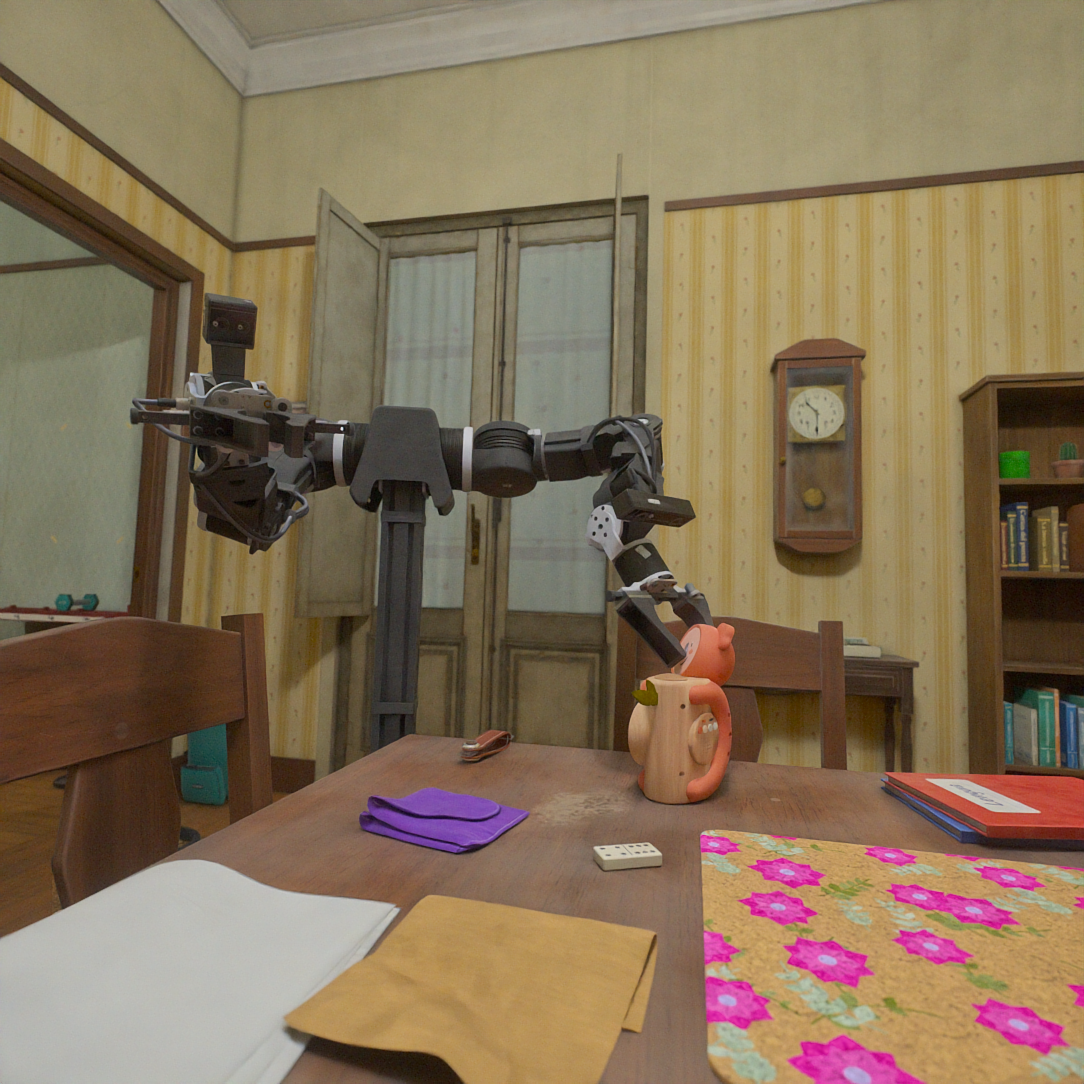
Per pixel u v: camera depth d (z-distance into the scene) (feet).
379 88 10.554
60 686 1.724
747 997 1.109
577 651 9.333
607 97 9.709
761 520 8.767
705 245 9.218
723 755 2.261
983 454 7.707
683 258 9.271
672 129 9.457
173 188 9.645
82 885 1.735
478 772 2.443
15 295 11.834
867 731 8.293
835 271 8.813
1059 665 7.471
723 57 9.379
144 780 1.958
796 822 2.005
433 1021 0.965
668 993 1.129
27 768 1.618
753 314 9.001
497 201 9.958
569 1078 0.917
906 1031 1.035
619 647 3.803
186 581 9.987
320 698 9.944
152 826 1.967
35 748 1.642
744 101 9.264
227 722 2.304
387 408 3.224
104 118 8.502
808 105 9.068
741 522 8.820
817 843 1.813
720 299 9.114
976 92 8.613
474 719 9.552
